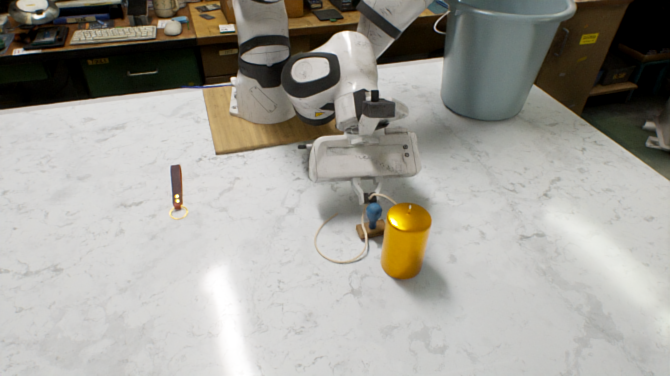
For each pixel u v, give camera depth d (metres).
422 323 0.657
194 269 0.723
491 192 0.891
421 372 0.599
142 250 0.751
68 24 1.726
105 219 0.805
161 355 0.608
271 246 0.766
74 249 0.749
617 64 2.932
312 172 0.776
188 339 0.628
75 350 0.610
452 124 1.084
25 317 0.648
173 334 0.633
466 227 0.813
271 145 0.990
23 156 0.942
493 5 1.132
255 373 0.592
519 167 0.957
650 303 0.695
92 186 0.874
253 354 0.613
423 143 1.018
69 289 0.687
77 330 0.634
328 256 0.752
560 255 0.767
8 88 2.175
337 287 0.703
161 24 1.748
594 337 0.647
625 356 0.625
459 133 1.054
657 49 2.852
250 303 0.676
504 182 0.917
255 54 0.954
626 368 0.611
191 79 1.774
